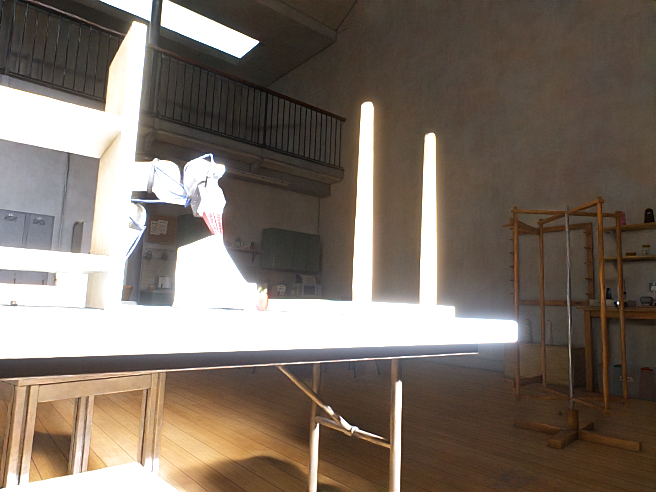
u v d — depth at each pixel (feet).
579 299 17.481
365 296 2.994
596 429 10.275
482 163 21.439
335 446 8.273
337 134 30.228
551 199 18.733
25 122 1.991
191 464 7.074
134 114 2.074
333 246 29.283
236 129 37.928
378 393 13.638
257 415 10.360
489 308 20.353
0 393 3.293
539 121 19.496
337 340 2.226
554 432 9.679
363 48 29.113
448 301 22.068
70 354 1.513
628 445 8.785
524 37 20.469
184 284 3.192
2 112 1.892
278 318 2.030
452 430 9.706
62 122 1.975
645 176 16.224
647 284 15.823
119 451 7.549
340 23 31.201
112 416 9.779
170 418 9.799
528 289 19.070
